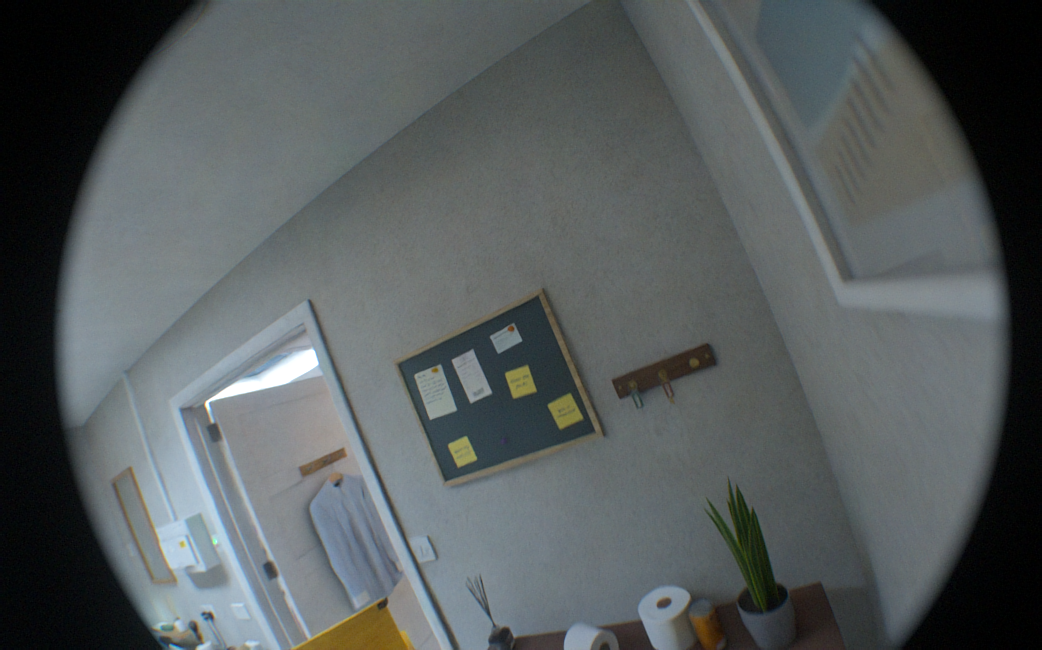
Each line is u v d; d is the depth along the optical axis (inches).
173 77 27.35
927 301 9.60
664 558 42.96
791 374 37.11
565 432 44.83
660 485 42.36
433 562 53.66
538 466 46.90
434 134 47.12
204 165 38.78
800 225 20.09
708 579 41.53
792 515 38.13
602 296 42.43
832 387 26.37
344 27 31.52
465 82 45.00
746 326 38.08
